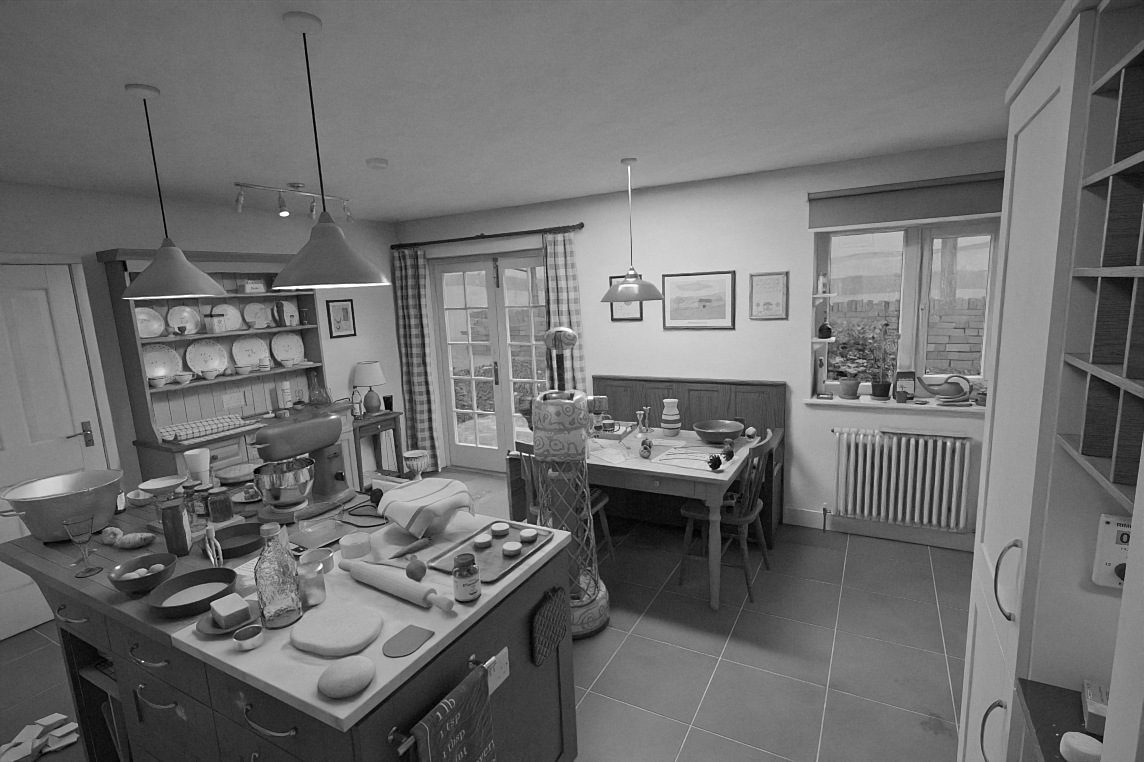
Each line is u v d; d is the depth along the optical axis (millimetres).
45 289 3077
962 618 2783
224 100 1937
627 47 1664
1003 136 3005
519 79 1874
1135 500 637
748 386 3893
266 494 1977
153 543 1896
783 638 2694
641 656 2612
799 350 3735
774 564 3399
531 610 1648
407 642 1280
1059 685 1069
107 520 2004
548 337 2737
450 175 3321
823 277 3620
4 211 2947
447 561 1664
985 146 3089
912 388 3561
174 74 1702
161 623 1411
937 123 2679
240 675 1223
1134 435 743
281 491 1973
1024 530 1098
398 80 1833
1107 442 866
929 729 2116
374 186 3539
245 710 1256
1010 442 1285
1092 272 866
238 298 4017
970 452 3366
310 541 1810
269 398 4251
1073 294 963
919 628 2721
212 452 3485
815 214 3523
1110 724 674
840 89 2127
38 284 3044
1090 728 959
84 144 2366
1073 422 992
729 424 3466
